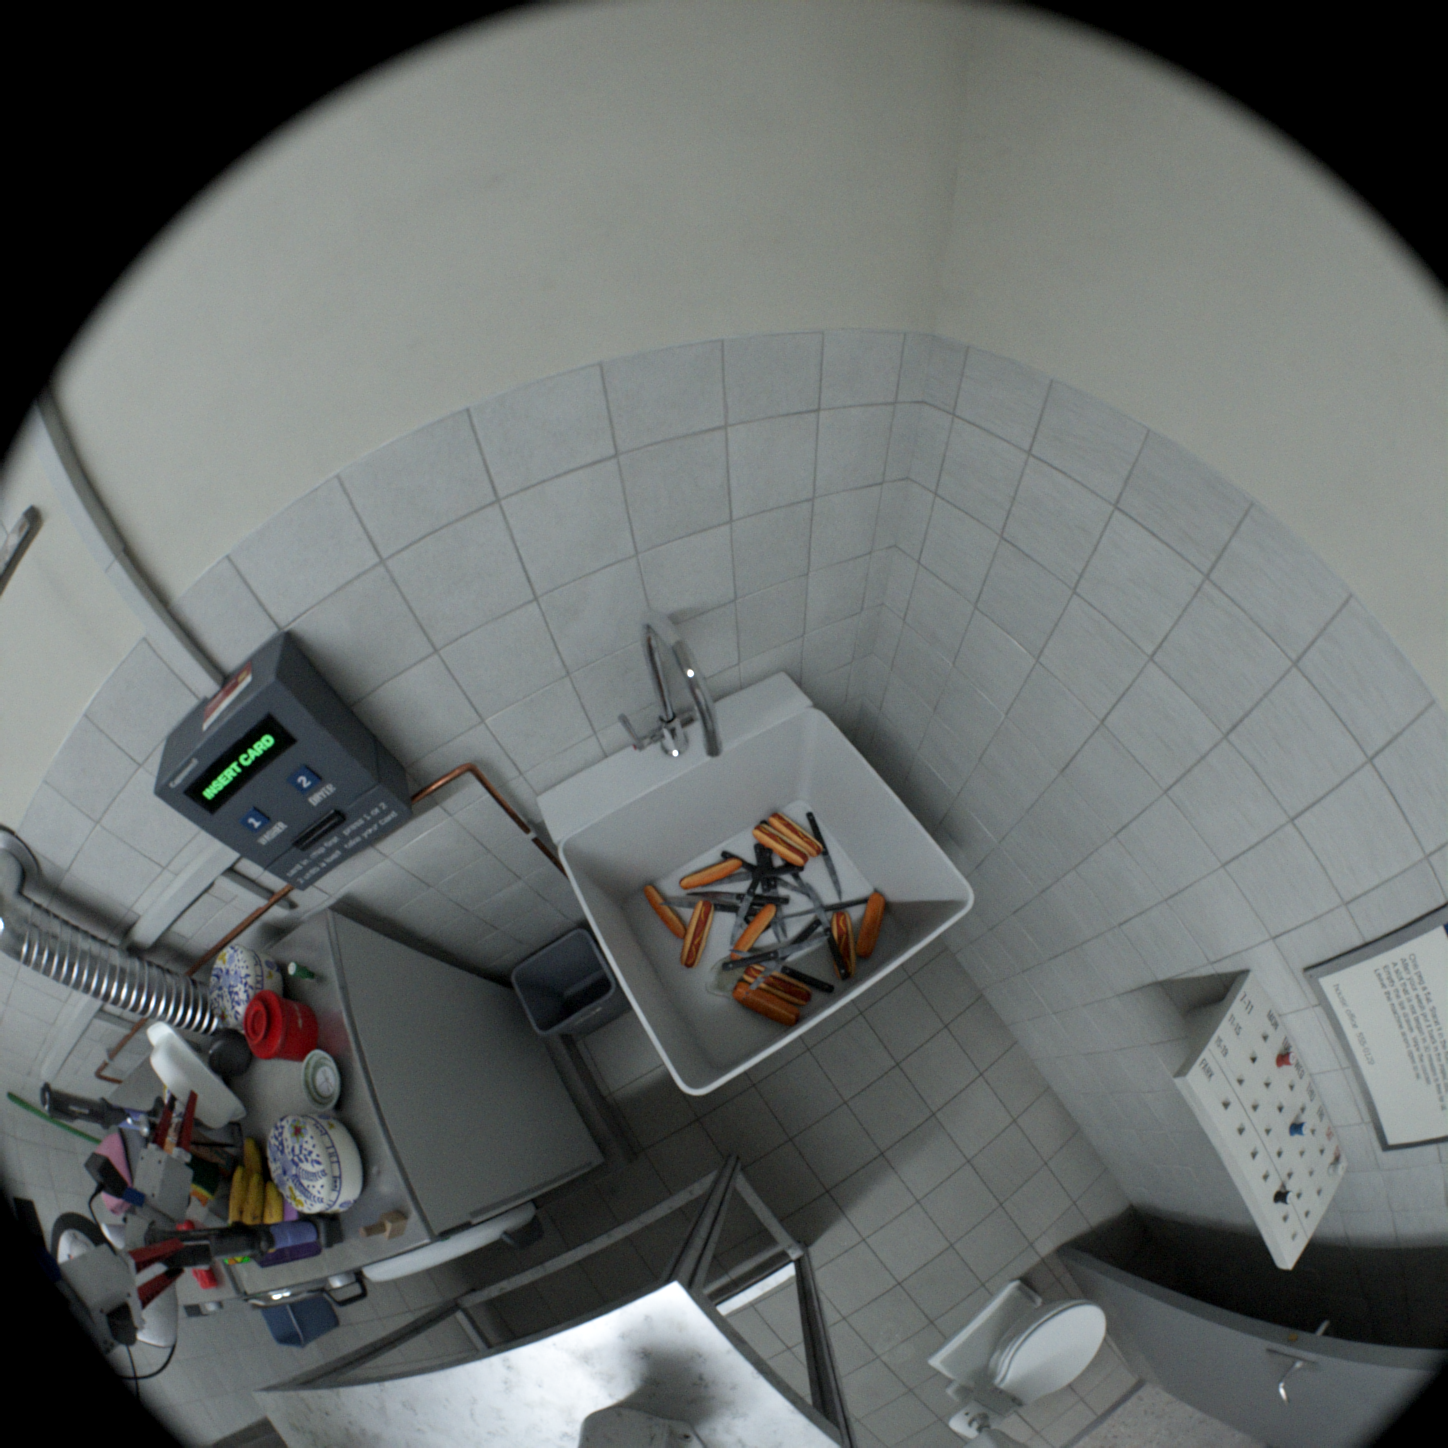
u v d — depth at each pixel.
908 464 0.728
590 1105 1.251
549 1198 1.110
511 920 1.147
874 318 0.463
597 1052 1.431
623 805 0.854
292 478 0.264
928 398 0.607
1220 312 0.193
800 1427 0.317
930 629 0.946
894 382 0.568
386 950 0.773
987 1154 1.288
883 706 1.249
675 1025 0.870
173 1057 0.295
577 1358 0.353
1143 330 0.286
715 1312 0.426
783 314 0.418
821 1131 1.339
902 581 0.936
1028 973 1.232
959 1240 1.160
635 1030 1.469
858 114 0.162
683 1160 1.289
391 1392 0.255
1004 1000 1.418
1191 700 0.531
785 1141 1.325
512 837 0.923
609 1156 1.185
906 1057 1.444
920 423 0.655
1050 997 1.182
